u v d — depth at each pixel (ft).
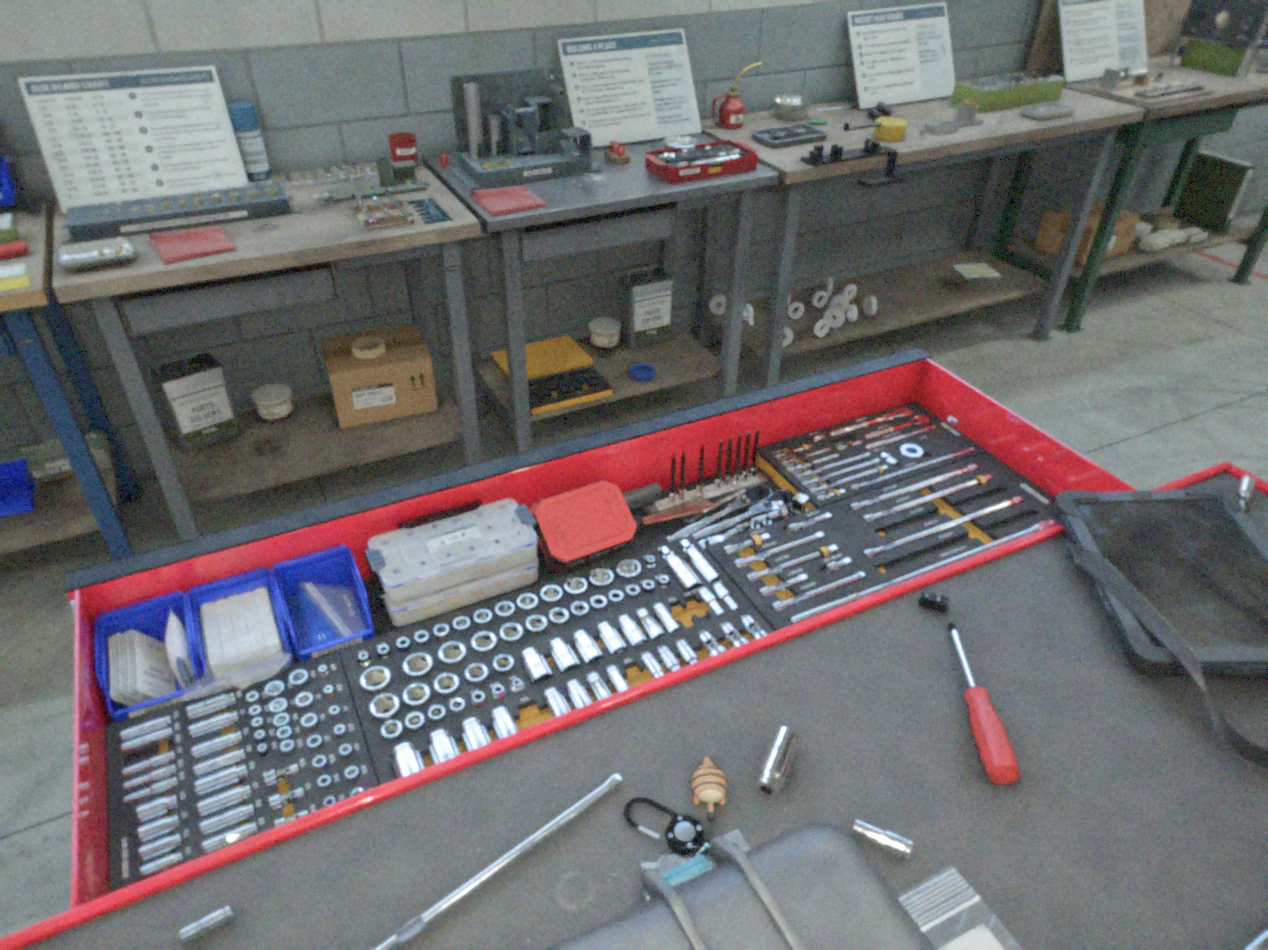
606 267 10.589
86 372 8.332
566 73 8.943
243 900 2.388
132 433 9.135
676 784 2.674
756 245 11.423
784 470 4.781
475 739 3.321
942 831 2.563
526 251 8.001
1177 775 2.728
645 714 2.880
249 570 3.907
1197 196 13.494
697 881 1.682
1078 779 2.709
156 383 8.254
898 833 2.556
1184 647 2.996
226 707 3.485
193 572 3.789
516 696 3.532
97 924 2.342
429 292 9.748
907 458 4.881
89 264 6.527
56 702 7.088
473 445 8.840
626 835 2.540
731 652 3.063
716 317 11.045
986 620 3.237
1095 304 13.045
